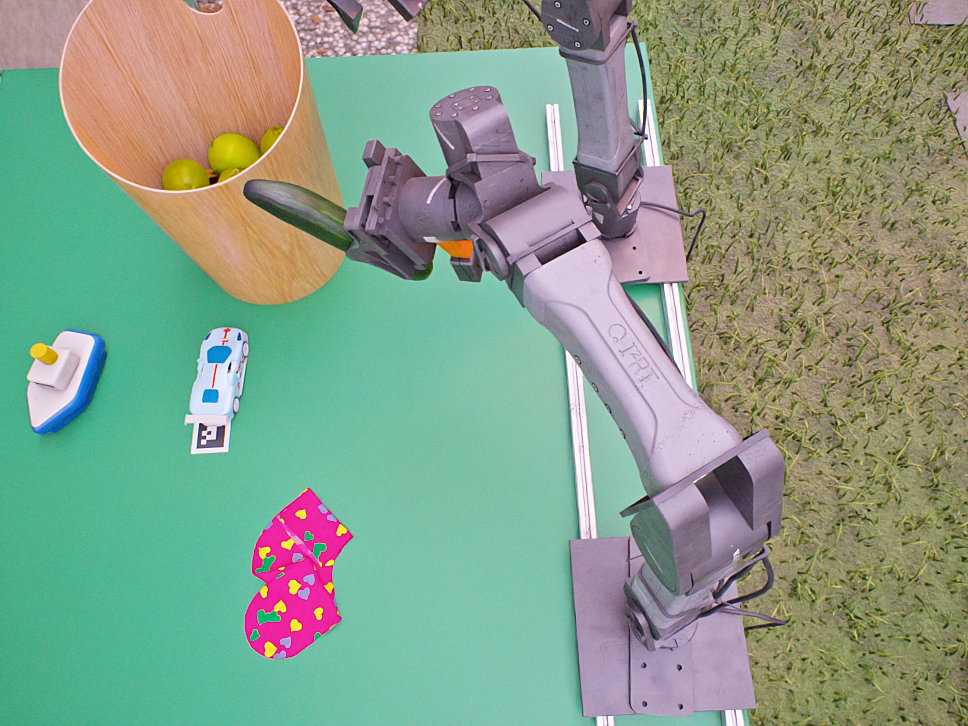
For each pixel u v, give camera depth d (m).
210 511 0.975
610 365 0.517
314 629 0.914
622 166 0.942
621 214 1.009
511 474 0.988
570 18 0.746
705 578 0.542
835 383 1.880
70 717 0.887
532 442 1.004
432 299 1.086
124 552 0.957
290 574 0.928
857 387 1.901
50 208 1.153
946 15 2.351
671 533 0.478
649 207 1.109
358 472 0.991
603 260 0.545
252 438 1.011
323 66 1.252
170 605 0.932
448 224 0.636
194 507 0.977
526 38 2.321
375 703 0.887
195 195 0.802
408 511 0.971
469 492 0.979
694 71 2.286
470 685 0.893
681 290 1.086
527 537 0.957
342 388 1.036
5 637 0.921
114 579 0.945
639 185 1.031
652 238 1.089
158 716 0.885
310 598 0.918
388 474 0.990
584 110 0.884
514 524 0.963
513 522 0.964
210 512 0.974
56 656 0.912
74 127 0.813
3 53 1.452
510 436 1.007
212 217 0.847
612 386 0.516
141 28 0.883
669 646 0.818
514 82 1.234
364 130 1.202
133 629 0.922
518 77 1.238
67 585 0.943
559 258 0.545
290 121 0.805
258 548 0.954
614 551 0.923
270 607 0.927
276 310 1.083
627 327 0.525
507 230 0.553
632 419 0.508
